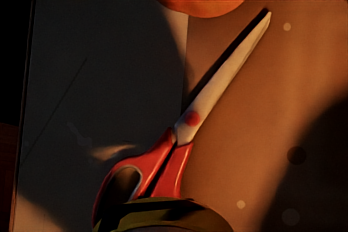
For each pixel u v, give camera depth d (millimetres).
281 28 298
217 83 300
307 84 296
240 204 307
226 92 306
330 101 293
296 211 300
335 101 293
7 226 1183
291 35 297
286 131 299
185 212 187
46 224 336
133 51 319
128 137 322
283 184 301
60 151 332
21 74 972
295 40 297
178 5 281
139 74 319
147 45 317
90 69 326
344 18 290
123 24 320
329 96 293
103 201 317
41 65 333
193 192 313
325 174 295
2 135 1178
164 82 315
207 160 310
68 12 328
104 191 314
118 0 320
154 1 315
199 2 277
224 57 306
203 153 311
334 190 295
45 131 334
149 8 316
